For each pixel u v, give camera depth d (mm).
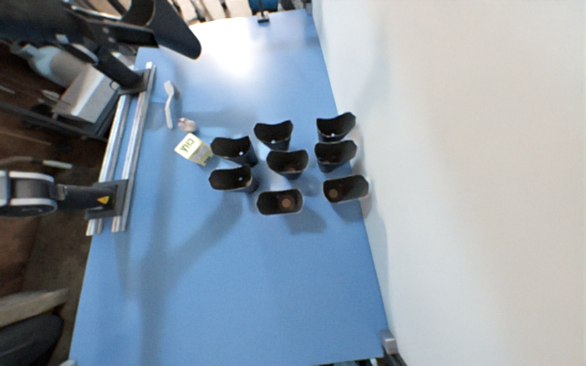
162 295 349
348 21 306
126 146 470
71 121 1131
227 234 381
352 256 353
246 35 585
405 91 186
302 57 537
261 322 326
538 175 88
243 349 314
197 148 380
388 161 242
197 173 432
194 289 350
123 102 497
